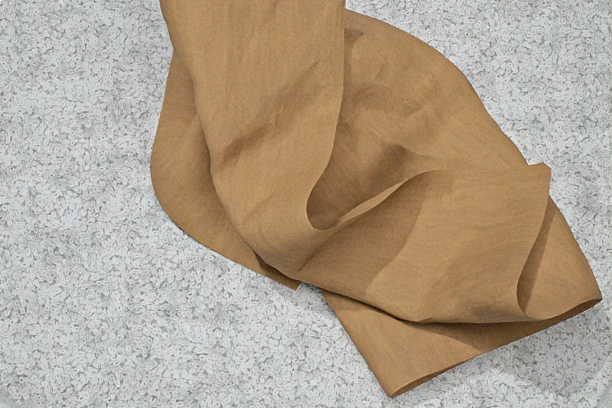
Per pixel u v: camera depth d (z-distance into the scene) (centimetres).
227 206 42.7
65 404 43.9
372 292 43.6
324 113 43.2
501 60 47.8
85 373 44.2
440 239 44.5
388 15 48.2
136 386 44.1
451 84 45.9
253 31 41.6
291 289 45.2
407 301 43.5
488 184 44.7
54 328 44.6
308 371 44.3
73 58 47.6
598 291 42.7
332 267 43.9
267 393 44.1
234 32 41.3
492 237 43.3
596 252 45.7
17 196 46.0
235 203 42.6
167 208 45.3
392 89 44.8
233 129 42.0
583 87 47.5
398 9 48.3
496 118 47.1
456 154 45.9
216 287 45.1
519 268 41.0
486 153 45.6
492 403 44.1
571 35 48.1
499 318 41.3
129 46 47.7
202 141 44.1
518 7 48.4
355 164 44.7
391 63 44.7
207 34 41.0
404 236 44.6
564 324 44.9
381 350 43.5
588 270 42.8
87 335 44.6
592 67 47.7
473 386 44.3
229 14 41.1
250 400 44.0
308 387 44.2
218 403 44.0
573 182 46.4
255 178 42.8
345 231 44.2
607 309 45.1
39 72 47.4
